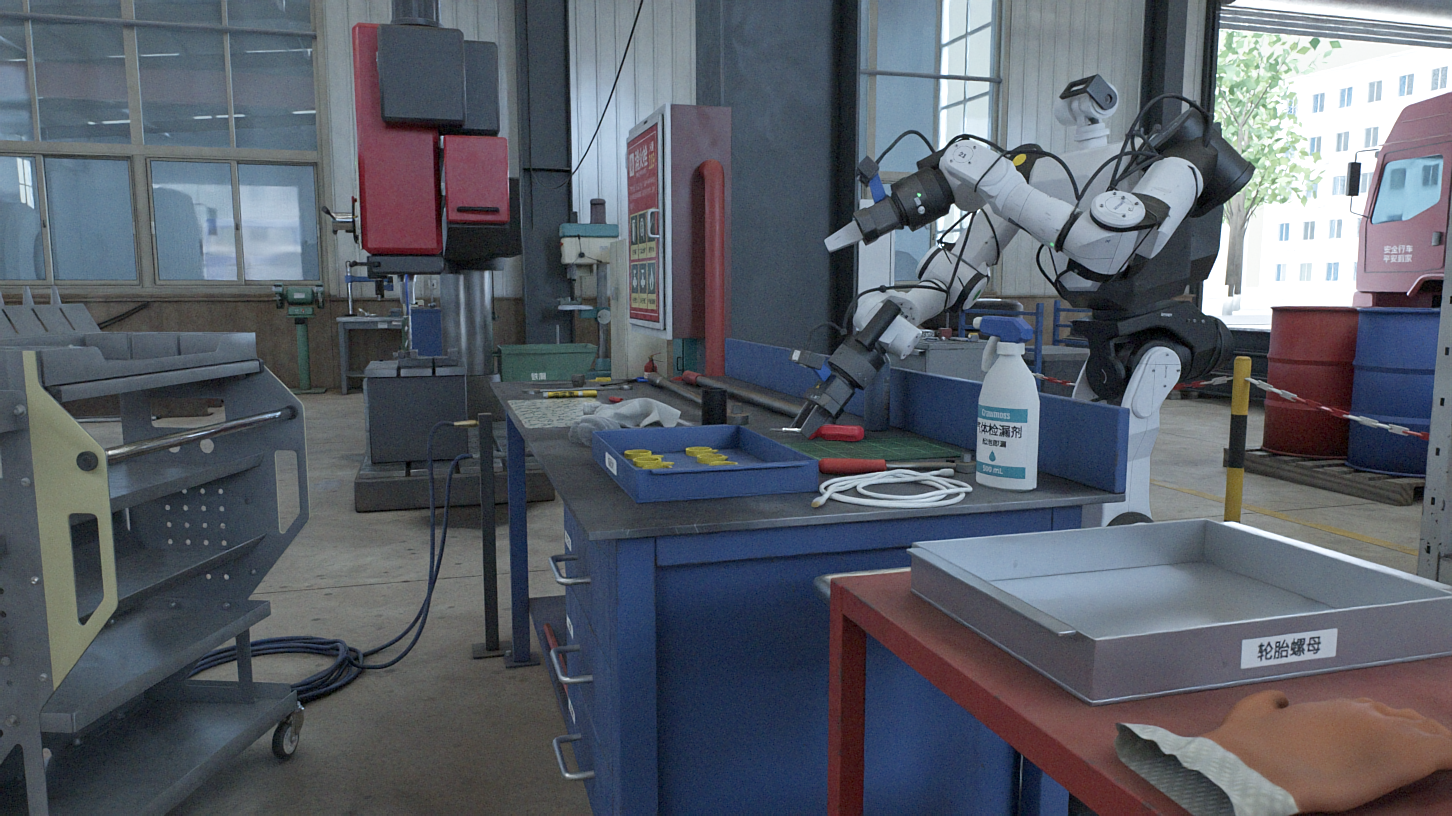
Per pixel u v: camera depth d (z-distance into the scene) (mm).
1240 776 570
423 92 4698
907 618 899
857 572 1111
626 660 1248
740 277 3880
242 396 2331
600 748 1424
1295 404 5908
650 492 1330
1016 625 798
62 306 2266
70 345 2200
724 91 3770
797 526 1293
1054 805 1467
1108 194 1526
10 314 2111
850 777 1029
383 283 10552
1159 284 1835
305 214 10935
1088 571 1030
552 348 8235
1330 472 5537
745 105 3800
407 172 4880
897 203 1663
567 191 11169
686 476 1342
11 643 1745
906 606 932
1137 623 873
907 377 1965
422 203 4918
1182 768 620
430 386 5307
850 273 3864
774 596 1353
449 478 3026
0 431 1652
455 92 4738
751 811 1383
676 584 1310
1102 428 1400
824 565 1368
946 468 1540
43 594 1723
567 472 1544
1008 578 1003
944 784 1469
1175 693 730
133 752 2184
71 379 1741
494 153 4843
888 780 1441
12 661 1747
